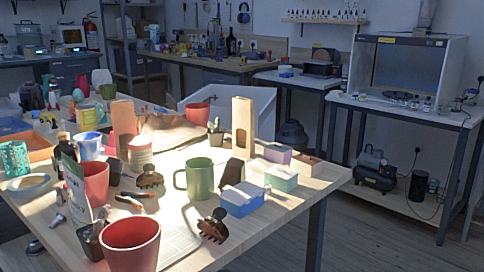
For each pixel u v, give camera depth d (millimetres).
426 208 2329
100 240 631
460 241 2242
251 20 3477
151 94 4542
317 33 3040
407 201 2342
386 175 2425
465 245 2207
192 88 4426
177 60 3479
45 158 1184
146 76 4050
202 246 768
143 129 1335
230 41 3534
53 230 824
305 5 3057
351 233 2304
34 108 1710
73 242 782
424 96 2376
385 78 2575
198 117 1436
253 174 1089
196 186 924
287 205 923
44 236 803
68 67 3609
